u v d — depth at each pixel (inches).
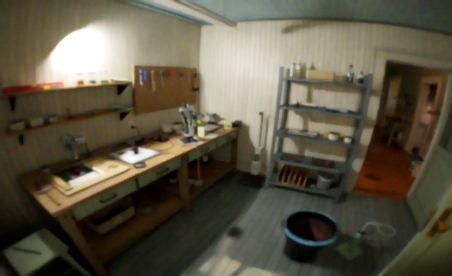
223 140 99.31
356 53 77.61
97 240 53.65
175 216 80.43
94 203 43.78
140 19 69.74
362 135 88.33
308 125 99.29
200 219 79.53
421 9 42.75
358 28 72.74
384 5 48.88
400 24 62.38
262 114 103.27
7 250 27.91
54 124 47.67
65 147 53.10
